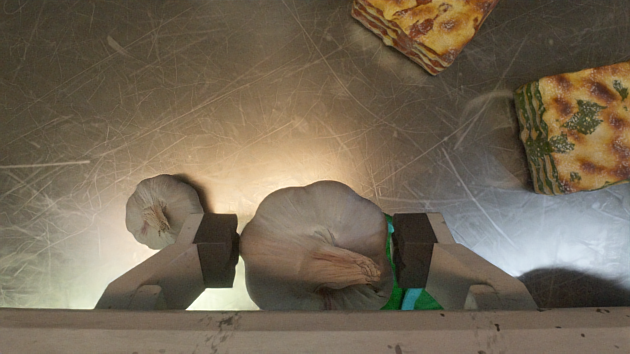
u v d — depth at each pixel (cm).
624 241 29.9
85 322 7.6
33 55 29.3
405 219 12.0
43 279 28.4
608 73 26.6
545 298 29.5
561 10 30.8
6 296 28.2
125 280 9.6
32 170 28.8
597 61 30.7
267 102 29.7
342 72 30.0
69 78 29.3
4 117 29.0
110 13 29.7
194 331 7.4
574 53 30.7
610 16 30.9
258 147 29.4
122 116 29.3
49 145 29.0
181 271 10.7
